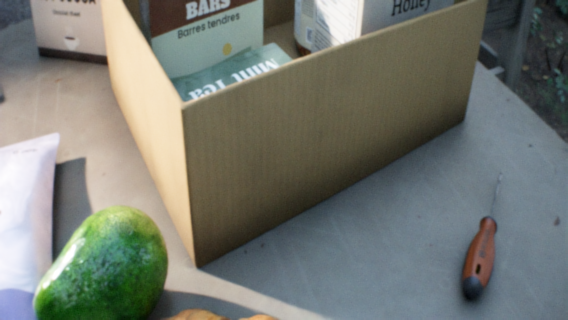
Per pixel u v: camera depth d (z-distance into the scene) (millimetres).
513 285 425
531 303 411
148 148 478
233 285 418
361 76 441
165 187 451
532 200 499
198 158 374
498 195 503
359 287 422
